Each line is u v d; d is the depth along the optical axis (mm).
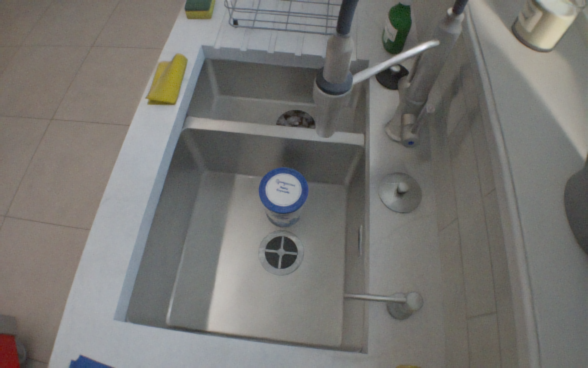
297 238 795
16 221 1490
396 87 710
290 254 778
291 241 792
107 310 497
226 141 740
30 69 1949
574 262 334
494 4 538
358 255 630
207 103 855
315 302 731
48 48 2036
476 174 458
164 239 670
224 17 821
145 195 588
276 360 475
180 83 697
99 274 522
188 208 793
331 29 800
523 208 362
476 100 475
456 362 443
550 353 292
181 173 729
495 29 505
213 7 822
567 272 329
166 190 659
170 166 668
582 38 512
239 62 803
